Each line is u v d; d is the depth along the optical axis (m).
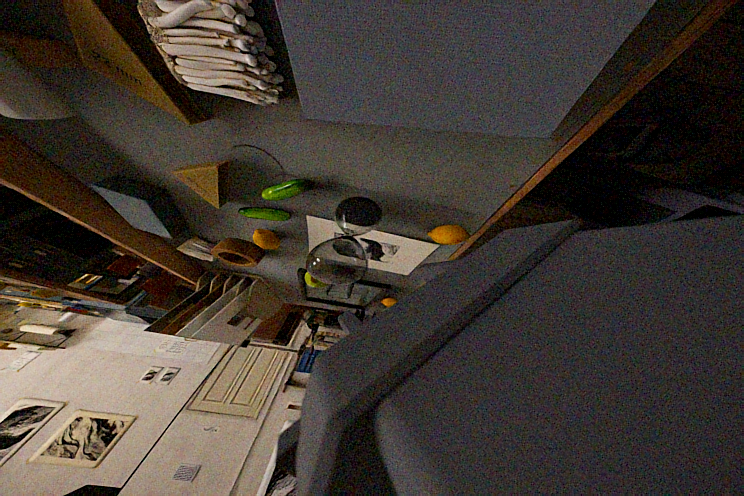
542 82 0.157
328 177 0.302
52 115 0.213
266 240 0.428
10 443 2.329
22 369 2.784
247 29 0.157
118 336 3.204
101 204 0.418
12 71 0.185
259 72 0.175
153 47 0.190
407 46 0.148
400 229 0.393
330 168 0.288
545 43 0.139
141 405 2.701
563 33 0.134
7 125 0.289
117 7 0.169
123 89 0.227
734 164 0.908
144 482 2.272
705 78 0.684
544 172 0.256
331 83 0.173
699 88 0.606
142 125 0.264
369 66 0.160
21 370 2.776
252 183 0.332
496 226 1.452
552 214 1.291
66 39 0.194
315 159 0.278
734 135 0.814
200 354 3.189
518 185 0.276
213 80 0.180
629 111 0.674
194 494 2.263
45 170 0.340
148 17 0.152
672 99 0.635
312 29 0.146
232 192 0.357
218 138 0.267
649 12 0.141
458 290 0.051
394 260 0.505
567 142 0.223
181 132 0.266
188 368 3.051
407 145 0.245
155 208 0.367
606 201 0.454
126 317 3.111
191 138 0.272
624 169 0.438
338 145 0.256
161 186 0.365
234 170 0.312
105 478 2.254
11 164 0.309
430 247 0.431
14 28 0.191
